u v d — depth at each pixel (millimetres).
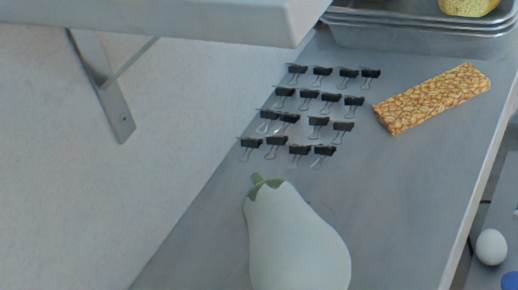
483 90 837
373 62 907
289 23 369
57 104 586
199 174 765
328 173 766
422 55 907
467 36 865
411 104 814
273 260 587
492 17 841
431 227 696
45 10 413
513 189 1231
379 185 745
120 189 659
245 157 798
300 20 378
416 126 808
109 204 648
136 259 686
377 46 915
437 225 697
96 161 630
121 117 645
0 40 533
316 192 746
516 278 1076
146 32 400
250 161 792
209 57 765
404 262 668
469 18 845
